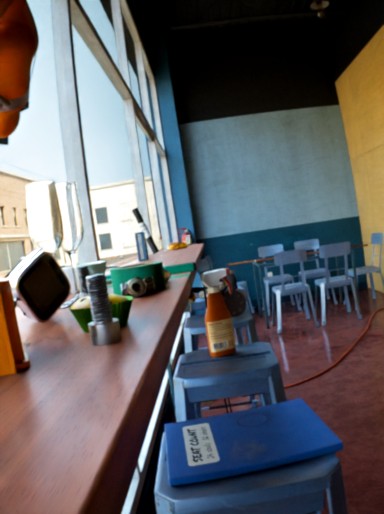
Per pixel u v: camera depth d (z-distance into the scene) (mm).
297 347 4002
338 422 2333
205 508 627
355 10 4759
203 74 6303
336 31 5616
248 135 6324
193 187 6392
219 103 6316
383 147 4962
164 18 5776
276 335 4577
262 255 6021
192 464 712
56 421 230
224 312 1429
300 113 6276
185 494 643
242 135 6327
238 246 6408
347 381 2926
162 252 2947
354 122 5782
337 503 635
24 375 334
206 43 6276
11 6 521
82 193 1660
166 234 4781
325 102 6251
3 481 162
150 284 753
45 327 559
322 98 6250
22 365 353
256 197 6364
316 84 6243
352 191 6302
